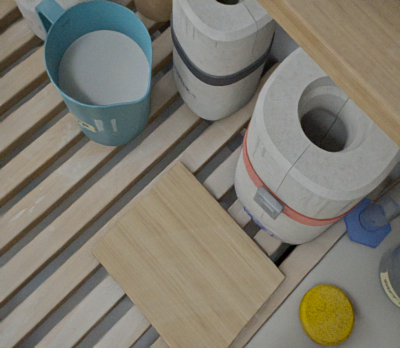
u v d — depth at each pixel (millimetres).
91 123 624
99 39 647
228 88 637
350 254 676
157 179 690
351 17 295
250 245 659
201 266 648
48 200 674
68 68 633
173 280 641
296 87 515
